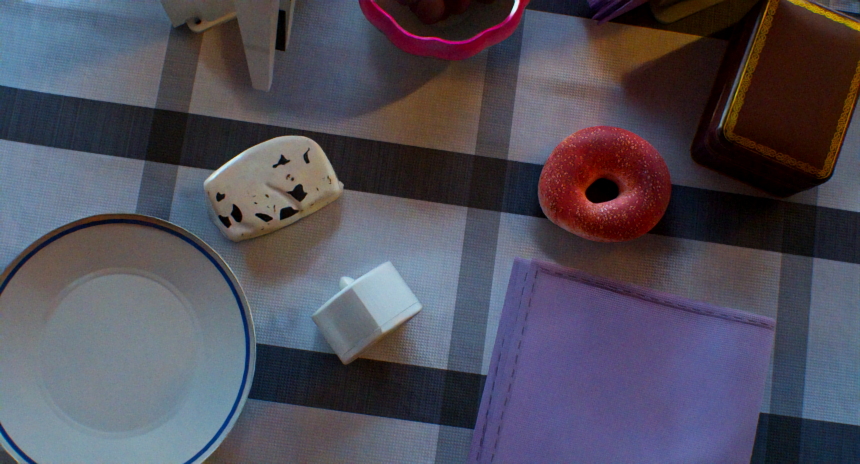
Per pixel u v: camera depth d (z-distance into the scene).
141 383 0.661
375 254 0.691
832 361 0.698
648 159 0.685
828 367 0.697
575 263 0.698
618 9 0.706
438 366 0.681
